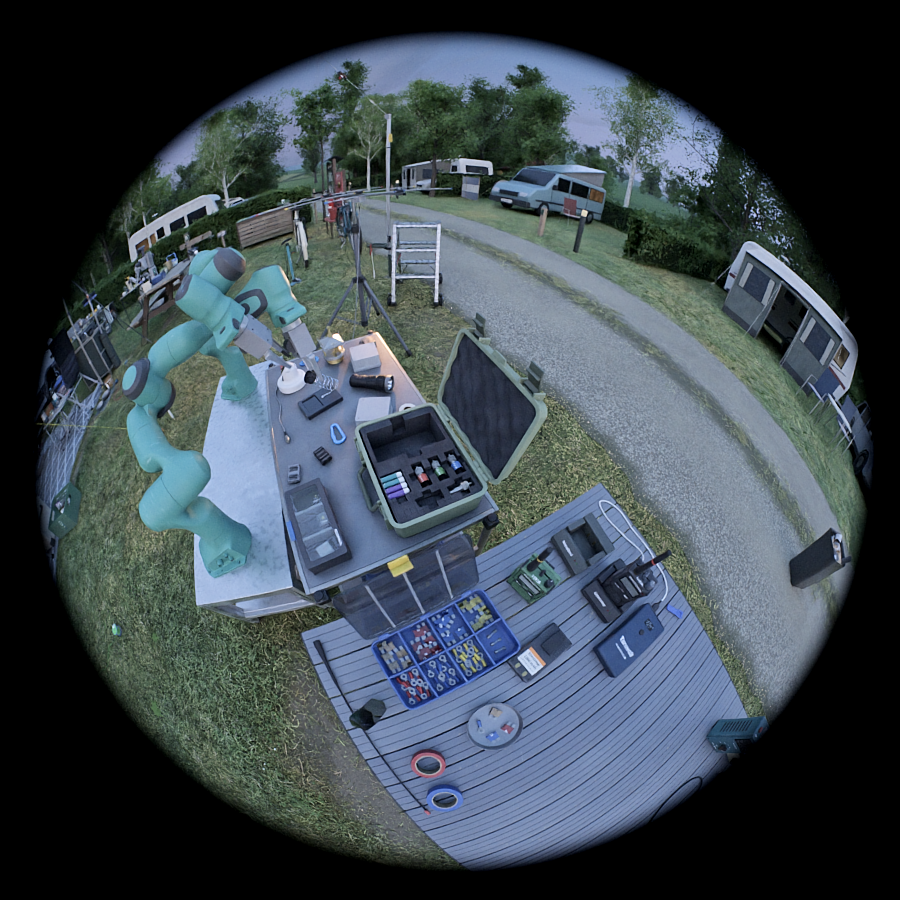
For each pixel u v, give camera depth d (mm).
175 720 485
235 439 1032
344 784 560
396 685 370
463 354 681
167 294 2807
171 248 3851
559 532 533
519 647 400
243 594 685
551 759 288
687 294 4635
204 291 408
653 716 311
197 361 2023
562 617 458
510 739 318
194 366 2002
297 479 717
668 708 315
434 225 2116
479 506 723
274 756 571
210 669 751
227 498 871
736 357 2982
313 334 2239
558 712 348
